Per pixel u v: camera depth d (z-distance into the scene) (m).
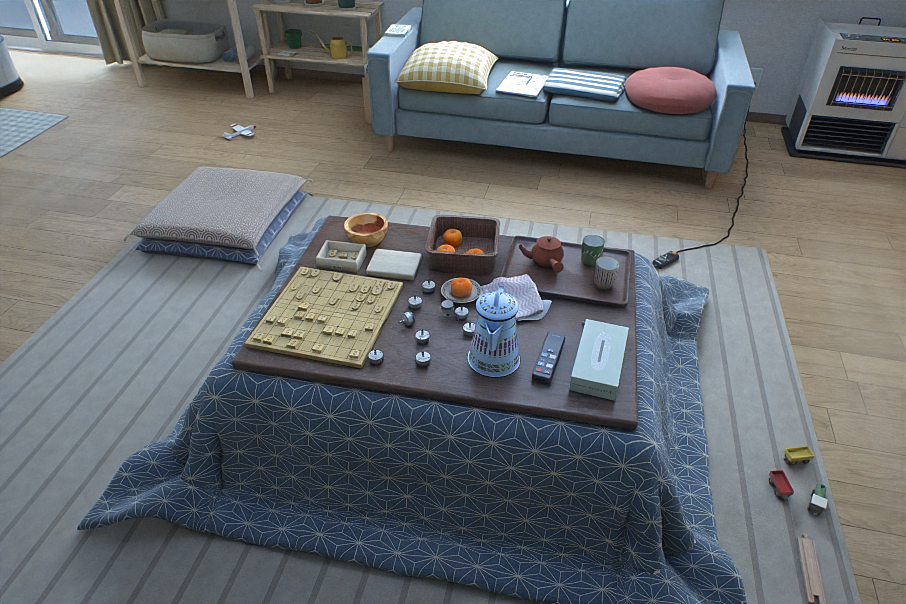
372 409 1.668
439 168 3.432
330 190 3.247
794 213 3.108
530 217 3.065
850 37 3.207
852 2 3.432
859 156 3.540
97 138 3.679
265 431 1.752
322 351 1.743
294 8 3.851
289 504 1.808
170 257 2.791
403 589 1.673
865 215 3.098
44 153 3.534
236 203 2.854
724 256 2.824
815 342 2.410
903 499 1.894
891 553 1.763
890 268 2.770
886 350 2.379
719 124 3.011
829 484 1.932
